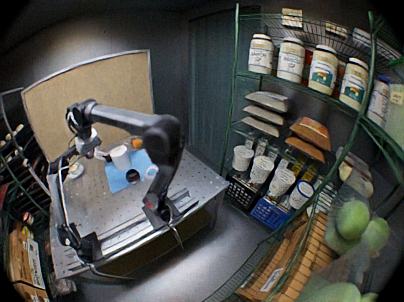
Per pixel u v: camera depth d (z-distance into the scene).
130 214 0.547
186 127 2.202
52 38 0.356
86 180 0.681
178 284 0.720
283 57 0.478
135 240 0.423
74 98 0.637
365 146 0.443
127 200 0.611
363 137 0.446
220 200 0.817
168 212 0.485
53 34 0.334
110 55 0.656
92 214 0.502
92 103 0.268
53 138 0.610
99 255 0.317
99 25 0.665
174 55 1.494
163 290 0.656
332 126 0.657
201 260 0.920
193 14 1.049
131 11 0.776
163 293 0.632
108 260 0.341
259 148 1.109
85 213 0.494
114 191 0.643
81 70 0.572
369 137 0.397
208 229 1.181
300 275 0.238
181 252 0.977
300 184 0.734
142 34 1.059
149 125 0.243
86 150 0.404
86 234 0.404
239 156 0.981
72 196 0.557
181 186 0.712
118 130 1.033
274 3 0.472
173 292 0.652
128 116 0.261
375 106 0.192
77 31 0.534
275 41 0.701
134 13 0.815
